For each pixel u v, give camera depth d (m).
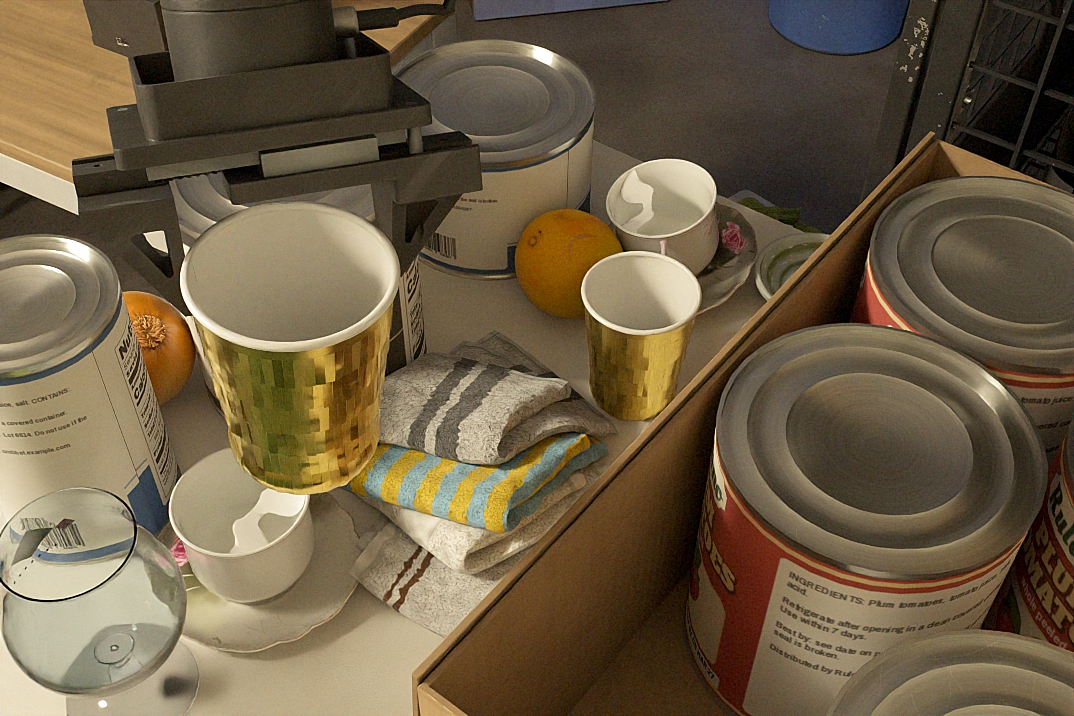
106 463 0.712
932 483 0.589
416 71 0.947
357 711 0.702
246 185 0.417
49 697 0.707
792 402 0.623
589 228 0.873
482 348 0.877
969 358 0.640
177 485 0.717
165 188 0.447
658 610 0.743
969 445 0.604
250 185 0.418
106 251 2.539
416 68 0.950
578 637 0.646
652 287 0.842
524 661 0.596
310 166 0.425
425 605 0.728
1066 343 0.653
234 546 0.692
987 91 1.136
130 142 0.408
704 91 2.935
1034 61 1.201
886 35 3.035
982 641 0.531
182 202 0.734
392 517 0.765
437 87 0.933
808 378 0.635
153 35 1.045
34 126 1.013
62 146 0.994
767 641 0.626
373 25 0.450
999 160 1.211
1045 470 0.590
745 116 2.868
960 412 0.620
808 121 2.856
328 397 0.447
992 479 0.591
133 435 0.720
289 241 0.480
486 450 0.742
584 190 0.943
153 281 0.445
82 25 1.116
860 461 0.598
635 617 0.716
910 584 0.557
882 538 0.568
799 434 0.610
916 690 0.515
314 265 0.488
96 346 0.663
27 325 0.664
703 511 0.657
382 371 0.473
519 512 0.740
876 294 0.689
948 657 0.526
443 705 0.508
